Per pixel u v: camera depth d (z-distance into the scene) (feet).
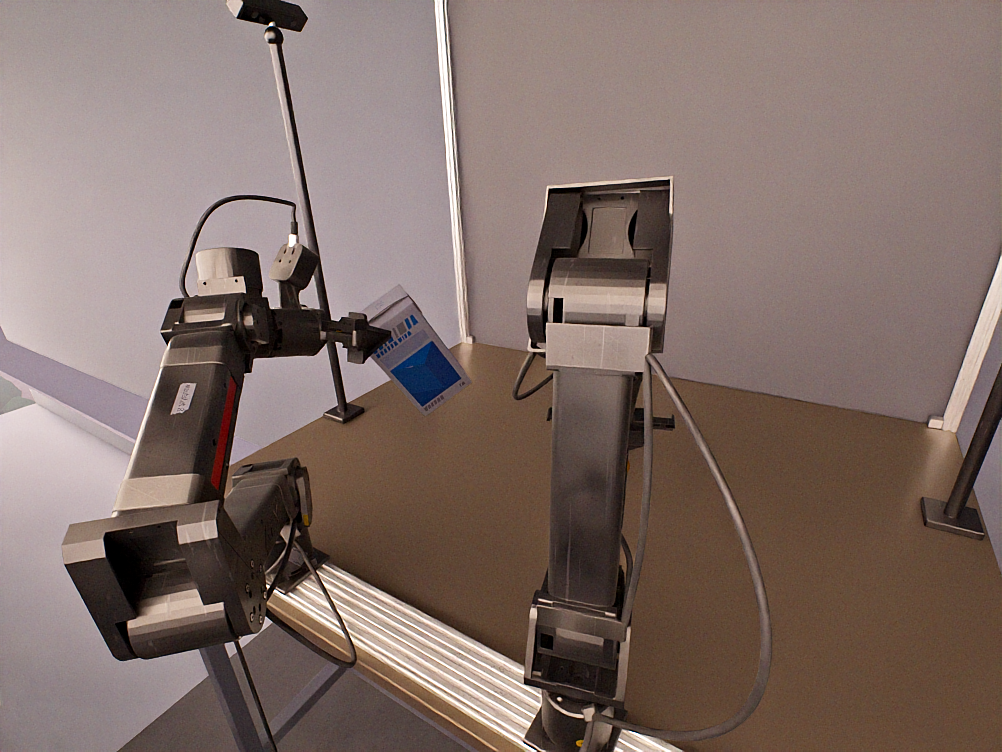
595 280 1.044
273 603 2.050
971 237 2.677
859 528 2.293
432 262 5.023
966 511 2.305
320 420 3.452
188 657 7.147
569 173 3.680
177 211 7.170
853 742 1.492
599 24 3.229
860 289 3.015
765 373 3.471
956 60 2.474
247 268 1.794
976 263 2.704
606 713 1.347
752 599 1.967
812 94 2.805
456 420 3.369
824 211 2.969
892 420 3.129
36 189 9.493
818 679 1.668
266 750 3.473
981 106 2.486
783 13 2.745
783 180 3.018
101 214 8.450
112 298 9.441
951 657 1.717
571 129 3.559
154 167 7.077
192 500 1.093
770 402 3.407
